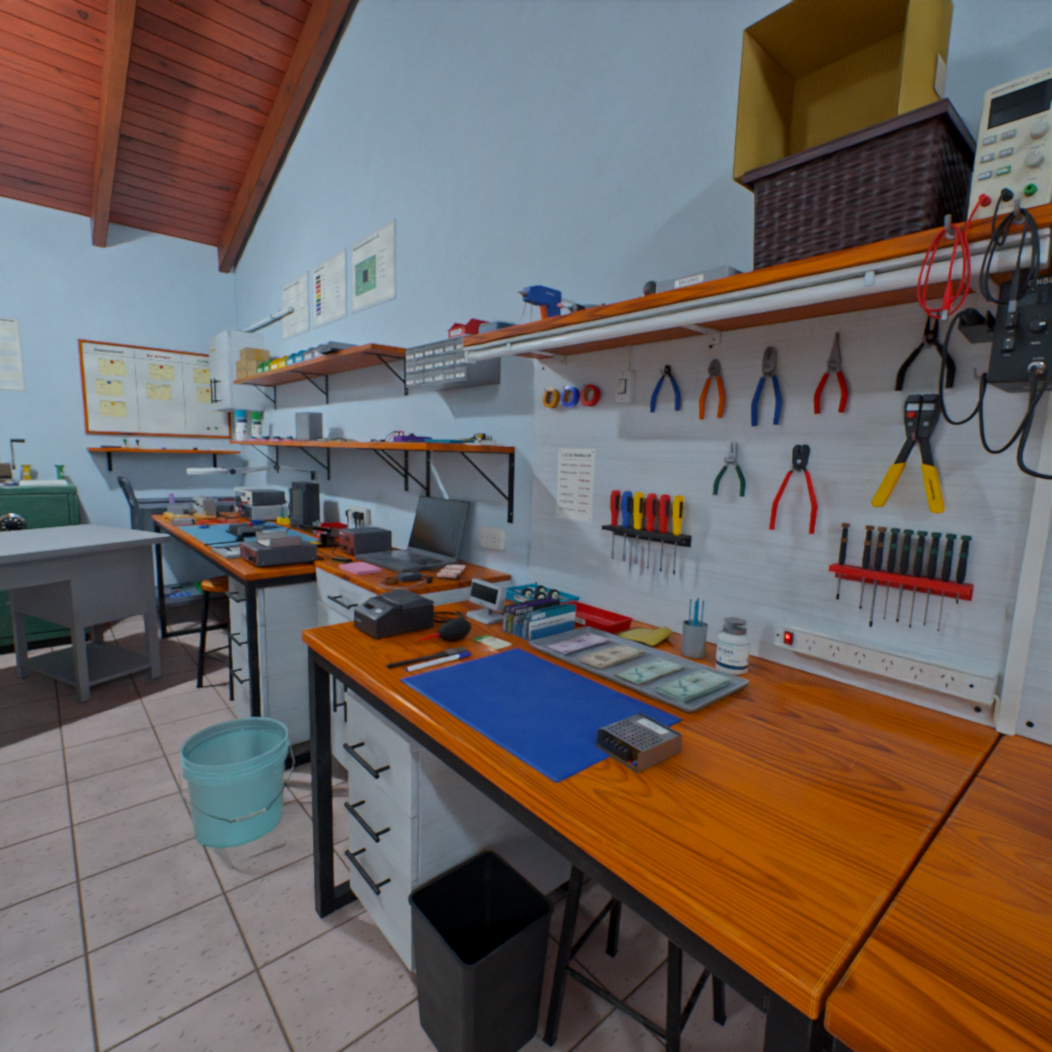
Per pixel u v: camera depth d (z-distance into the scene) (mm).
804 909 567
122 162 3246
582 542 1673
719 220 1299
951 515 994
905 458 1016
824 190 868
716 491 1309
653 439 1456
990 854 656
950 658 1010
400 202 2342
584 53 1559
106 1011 1220
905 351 1028
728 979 557
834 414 1126
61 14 2459
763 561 1258
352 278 2716
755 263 963
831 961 509
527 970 1131
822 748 886
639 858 632
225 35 2662
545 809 731
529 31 1711
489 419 1998
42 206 3455
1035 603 909
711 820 702
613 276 1540
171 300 3945
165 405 3991
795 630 1181
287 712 2183
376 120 2441
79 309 3631
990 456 948
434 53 2086
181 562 4191
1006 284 753
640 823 692
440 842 1250
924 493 1022
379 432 2631
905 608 1057
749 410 1257
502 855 1385
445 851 1263
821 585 1168
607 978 1331
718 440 1319
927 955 518
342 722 2015
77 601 2574
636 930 1468
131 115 2974
